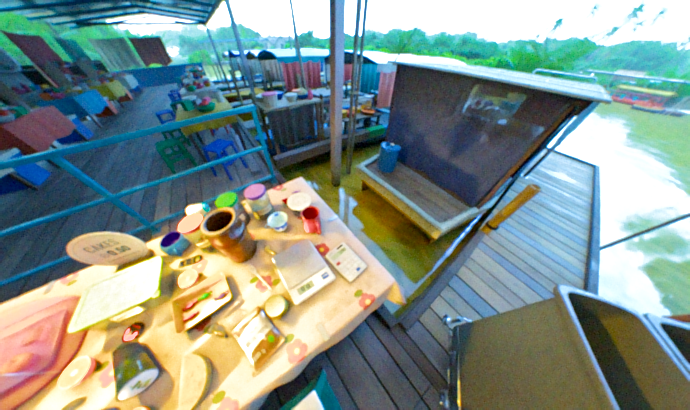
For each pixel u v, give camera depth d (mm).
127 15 5881
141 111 4855
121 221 1695
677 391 328
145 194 2018
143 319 477
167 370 400
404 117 2146
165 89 7619
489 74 1428
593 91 1164
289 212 822
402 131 2277
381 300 648
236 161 2580
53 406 333
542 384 442
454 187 2005
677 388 330
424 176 2389
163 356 419
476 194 1814
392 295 689
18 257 1336
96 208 1823
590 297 463
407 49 17366
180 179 2254
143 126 3838
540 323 513
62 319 413
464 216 1799
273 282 589
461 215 1808
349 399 863
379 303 666
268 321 489
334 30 1399
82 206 1135
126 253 559
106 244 501
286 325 497
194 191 2072
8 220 1644
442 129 1817
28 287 1161
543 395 430
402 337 1079
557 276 1361
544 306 521
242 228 557
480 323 796
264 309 526
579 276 1356
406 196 2075
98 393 356
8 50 7475
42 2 3737
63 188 2084
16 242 1447
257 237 718
